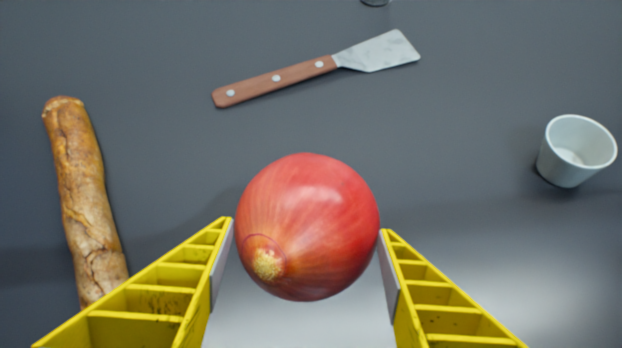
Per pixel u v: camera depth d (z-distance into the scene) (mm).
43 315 473
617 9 768
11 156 588
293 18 747
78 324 133
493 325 149
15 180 567
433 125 620
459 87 661
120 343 140
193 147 597
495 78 671
